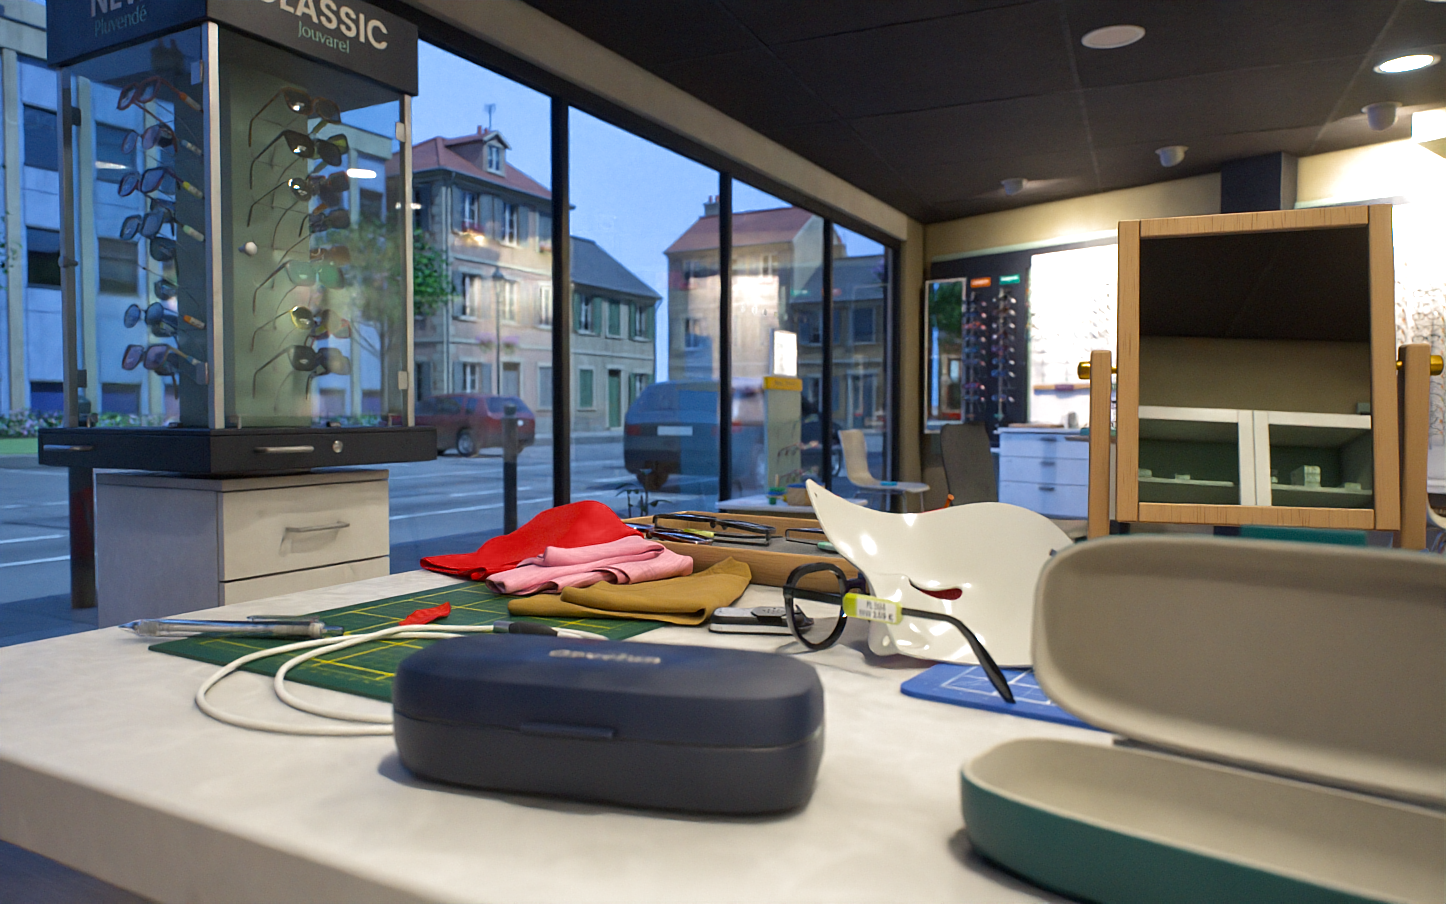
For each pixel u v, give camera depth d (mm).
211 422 1840
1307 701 316
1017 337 7662
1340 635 313
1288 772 304
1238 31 4162
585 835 326
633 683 344
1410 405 732
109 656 566
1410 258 5696
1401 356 741
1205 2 3868
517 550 908
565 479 4219
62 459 2028
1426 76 4718
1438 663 296
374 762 394
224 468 1814
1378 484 732
